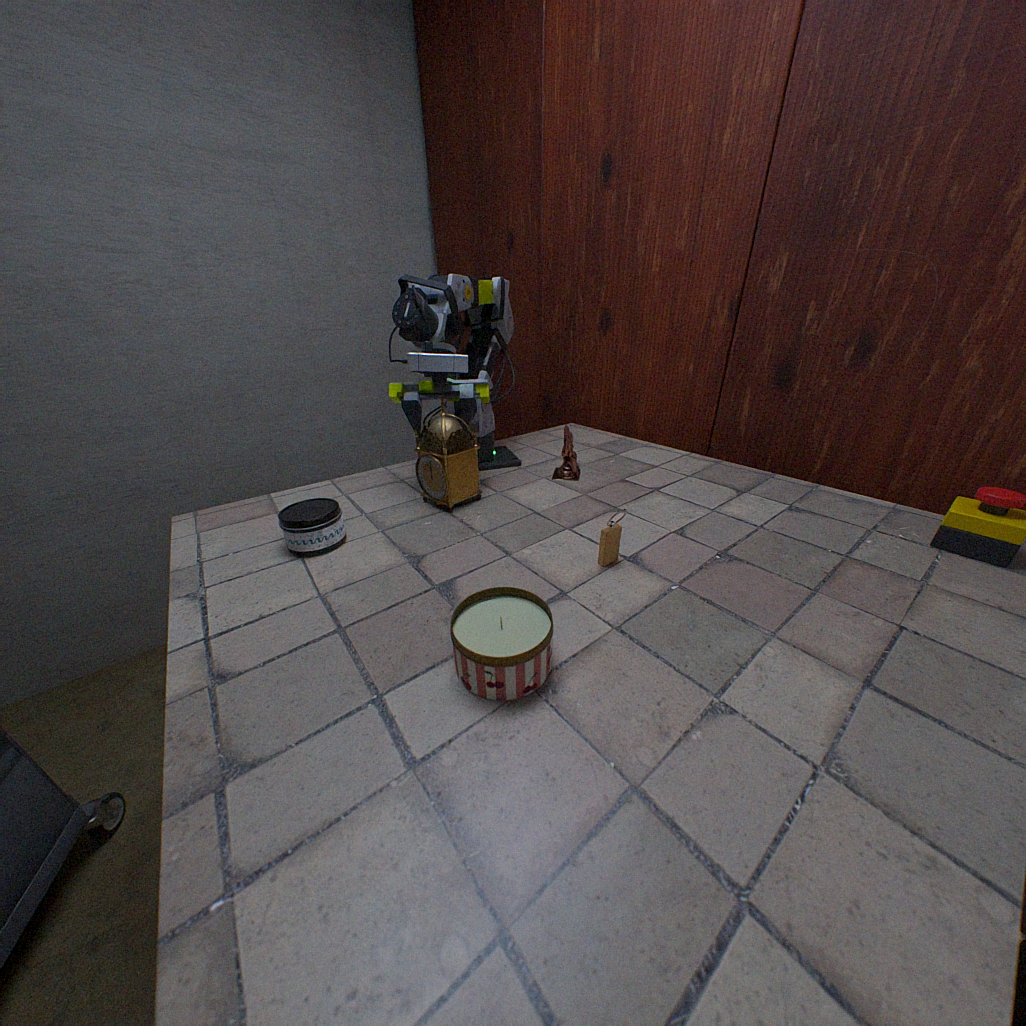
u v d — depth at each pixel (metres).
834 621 0.396
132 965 0.748
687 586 0.452
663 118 0.814
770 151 0.702
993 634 0.376
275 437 1.501
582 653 0.366
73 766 1.090
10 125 0.931
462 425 0.639
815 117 0.646
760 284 0.772
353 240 1.446
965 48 0.521
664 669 0.348
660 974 0.187
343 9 1.223
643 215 0.903
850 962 0.189
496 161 1.187
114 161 1.044
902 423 0.675
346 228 1.420
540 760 0.279
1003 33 0.497
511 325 0.837
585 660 0.359
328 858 0.230
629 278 0.974
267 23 1.133
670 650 0.367
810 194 0.678
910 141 0.579
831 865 0.223
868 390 0.696
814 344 0.735
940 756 0.275
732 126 0.731
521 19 0.989
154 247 1.141
